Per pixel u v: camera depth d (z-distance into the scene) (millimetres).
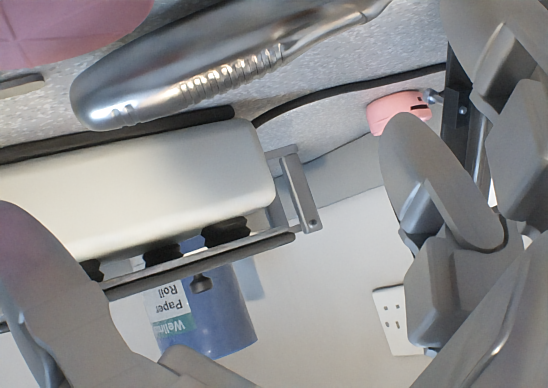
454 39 166
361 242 822
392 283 791
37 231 122
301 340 985
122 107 208
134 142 340
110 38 150
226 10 211
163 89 208
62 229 305
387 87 501
